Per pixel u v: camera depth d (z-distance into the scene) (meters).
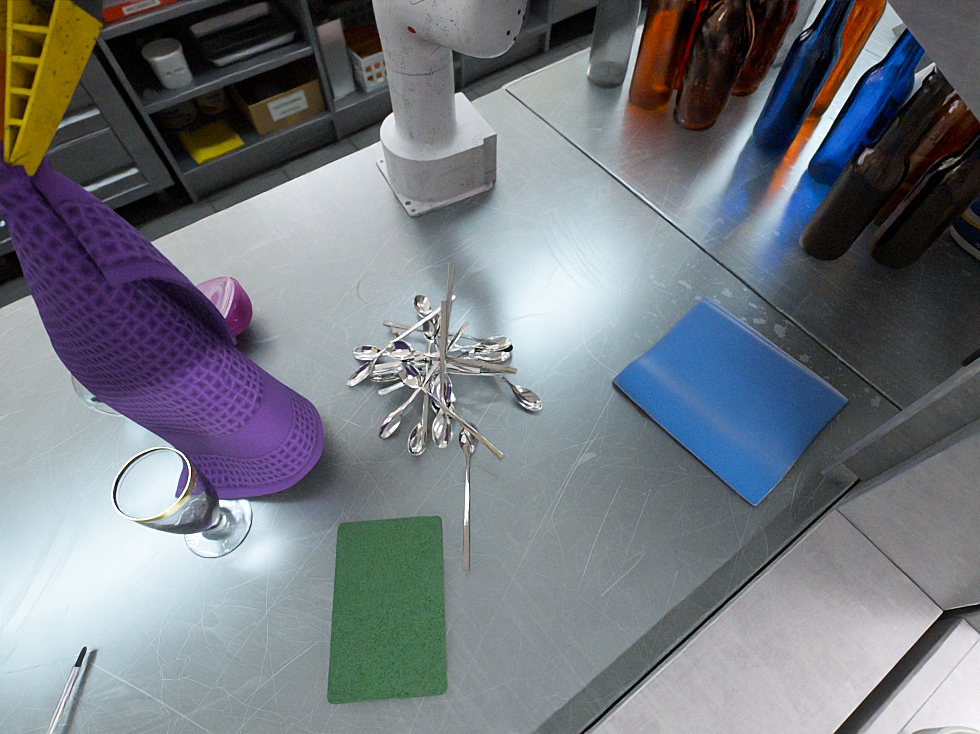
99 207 0.319
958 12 0.330
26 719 0.455
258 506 0.545
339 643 0.473
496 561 0.516
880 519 0.468
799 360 0.626
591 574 0.509
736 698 0.430
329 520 0.537
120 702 0.460
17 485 0.558
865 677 0.437
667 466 0.562
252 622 0.491
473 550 0.521
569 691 0.461
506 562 0.515
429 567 0.505
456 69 2.338
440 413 0.574
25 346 0.646
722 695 0.431
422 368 0.625
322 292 0.683
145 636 0.486
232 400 0.442
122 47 1.778
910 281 0.683
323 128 2.177
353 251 0.717
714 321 0.645
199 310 0.429
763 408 0.588
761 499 0.535
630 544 0.523
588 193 0.769
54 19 0.276
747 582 0.518
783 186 0.772
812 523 0.543
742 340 0.631
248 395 0.454
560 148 0.819
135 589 0.506
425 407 0.582
